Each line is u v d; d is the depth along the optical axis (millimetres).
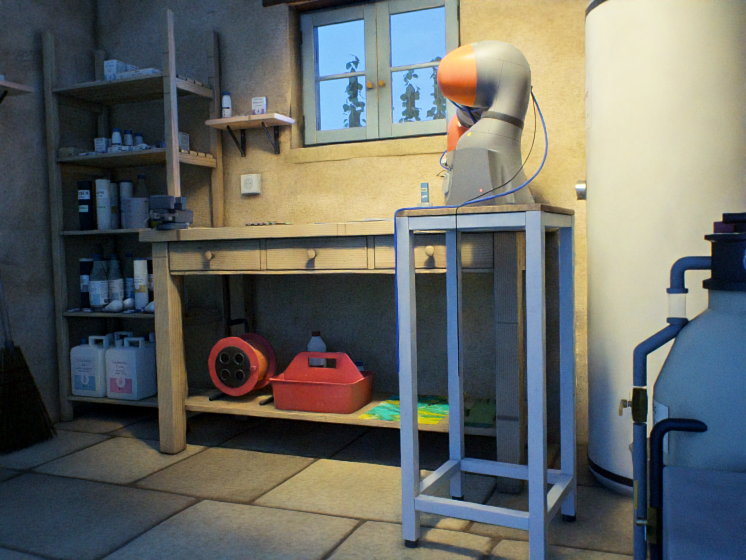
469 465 2051
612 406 2115
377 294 2969
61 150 3128
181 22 3259
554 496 1752
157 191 3389
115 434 2969
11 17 3008
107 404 3508
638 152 1995
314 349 2864
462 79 1732
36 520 2023
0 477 2422
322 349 2875
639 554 1387
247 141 3152
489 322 2785
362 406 2580
